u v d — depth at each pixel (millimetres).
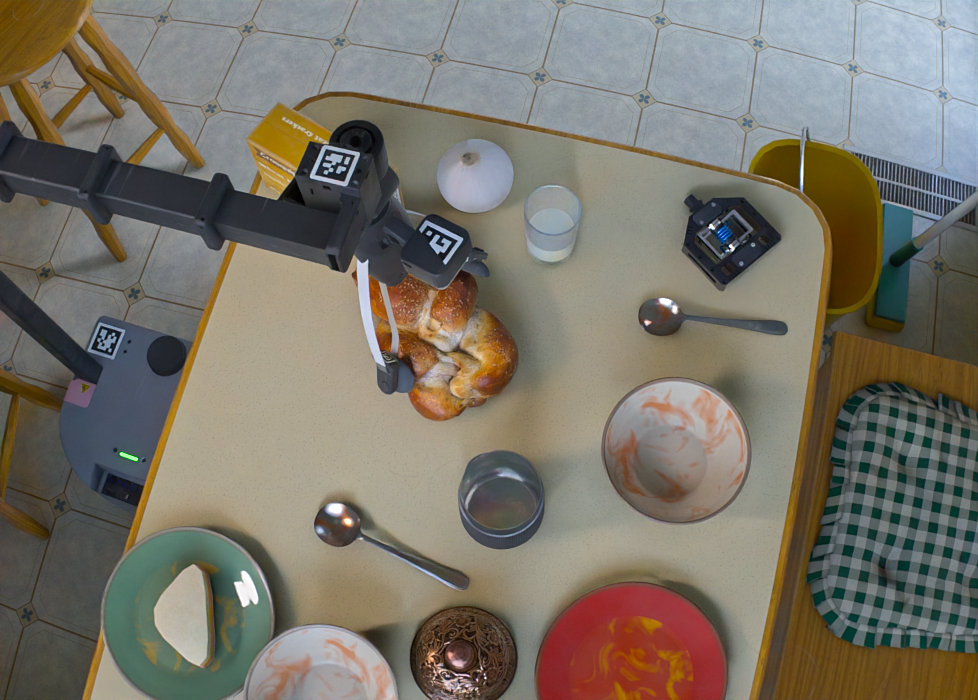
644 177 1174
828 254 1136
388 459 1066
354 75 2123
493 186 1108
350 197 735
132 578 1014
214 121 2095
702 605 1004
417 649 960
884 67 2109
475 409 1083
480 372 1042
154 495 1058
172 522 1047
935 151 2031
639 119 2066
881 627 1251
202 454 1073
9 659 1710
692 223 1130
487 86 2102
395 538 1037
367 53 2143
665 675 973
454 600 1014
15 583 1762
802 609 1282
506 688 977
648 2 2176
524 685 982
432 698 974
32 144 764
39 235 2016
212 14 2202
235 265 1149
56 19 1441
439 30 2159
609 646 985
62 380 1901
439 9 2180
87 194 738
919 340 1883
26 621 1736
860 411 1356
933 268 1935
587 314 1116
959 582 1262
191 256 1985
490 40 2145
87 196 738
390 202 875
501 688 969
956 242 1955
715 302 1118
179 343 1731
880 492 1302
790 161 1813
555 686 968
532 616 1006
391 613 1011
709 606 1003
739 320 1101
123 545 1786
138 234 2007
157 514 1051
